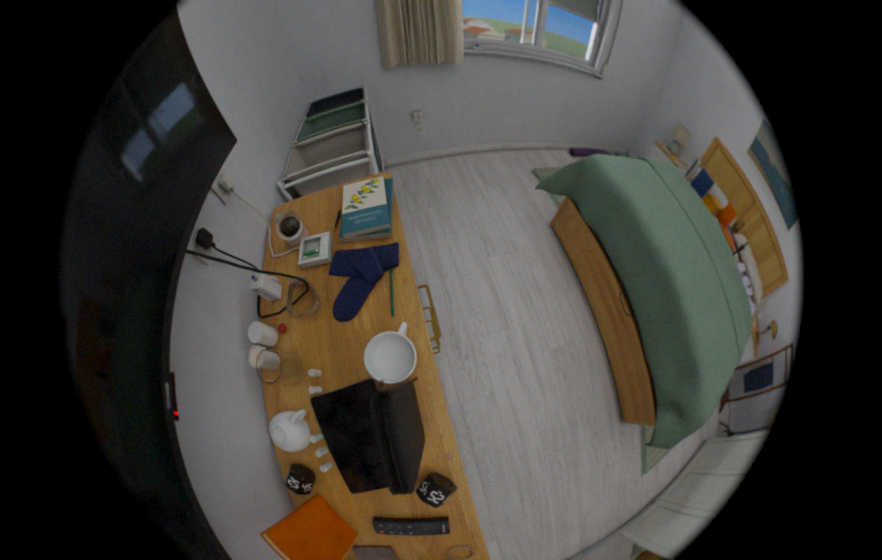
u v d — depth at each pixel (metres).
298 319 0.501
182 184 0.174
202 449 0.178
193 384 0.233
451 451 0.374
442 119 1.523
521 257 1.421
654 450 0.735
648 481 0.620
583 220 1.143
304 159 0.912
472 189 1.680
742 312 0.426
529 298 1.305
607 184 0.853
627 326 0.917
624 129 1.658
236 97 0.400
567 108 1.480
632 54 0.742
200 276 0.325
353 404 0.413
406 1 0.598
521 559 0.543
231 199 0.454
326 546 0.181
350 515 0.298
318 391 0.416
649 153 1.424
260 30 0.370
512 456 0.932
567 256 1.412
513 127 1.678
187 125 0.154
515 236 1.489
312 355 0.464
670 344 0.606
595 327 1.197
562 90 1.302
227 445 0.244
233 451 0.250
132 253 0.092
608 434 0.897
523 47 0.971
